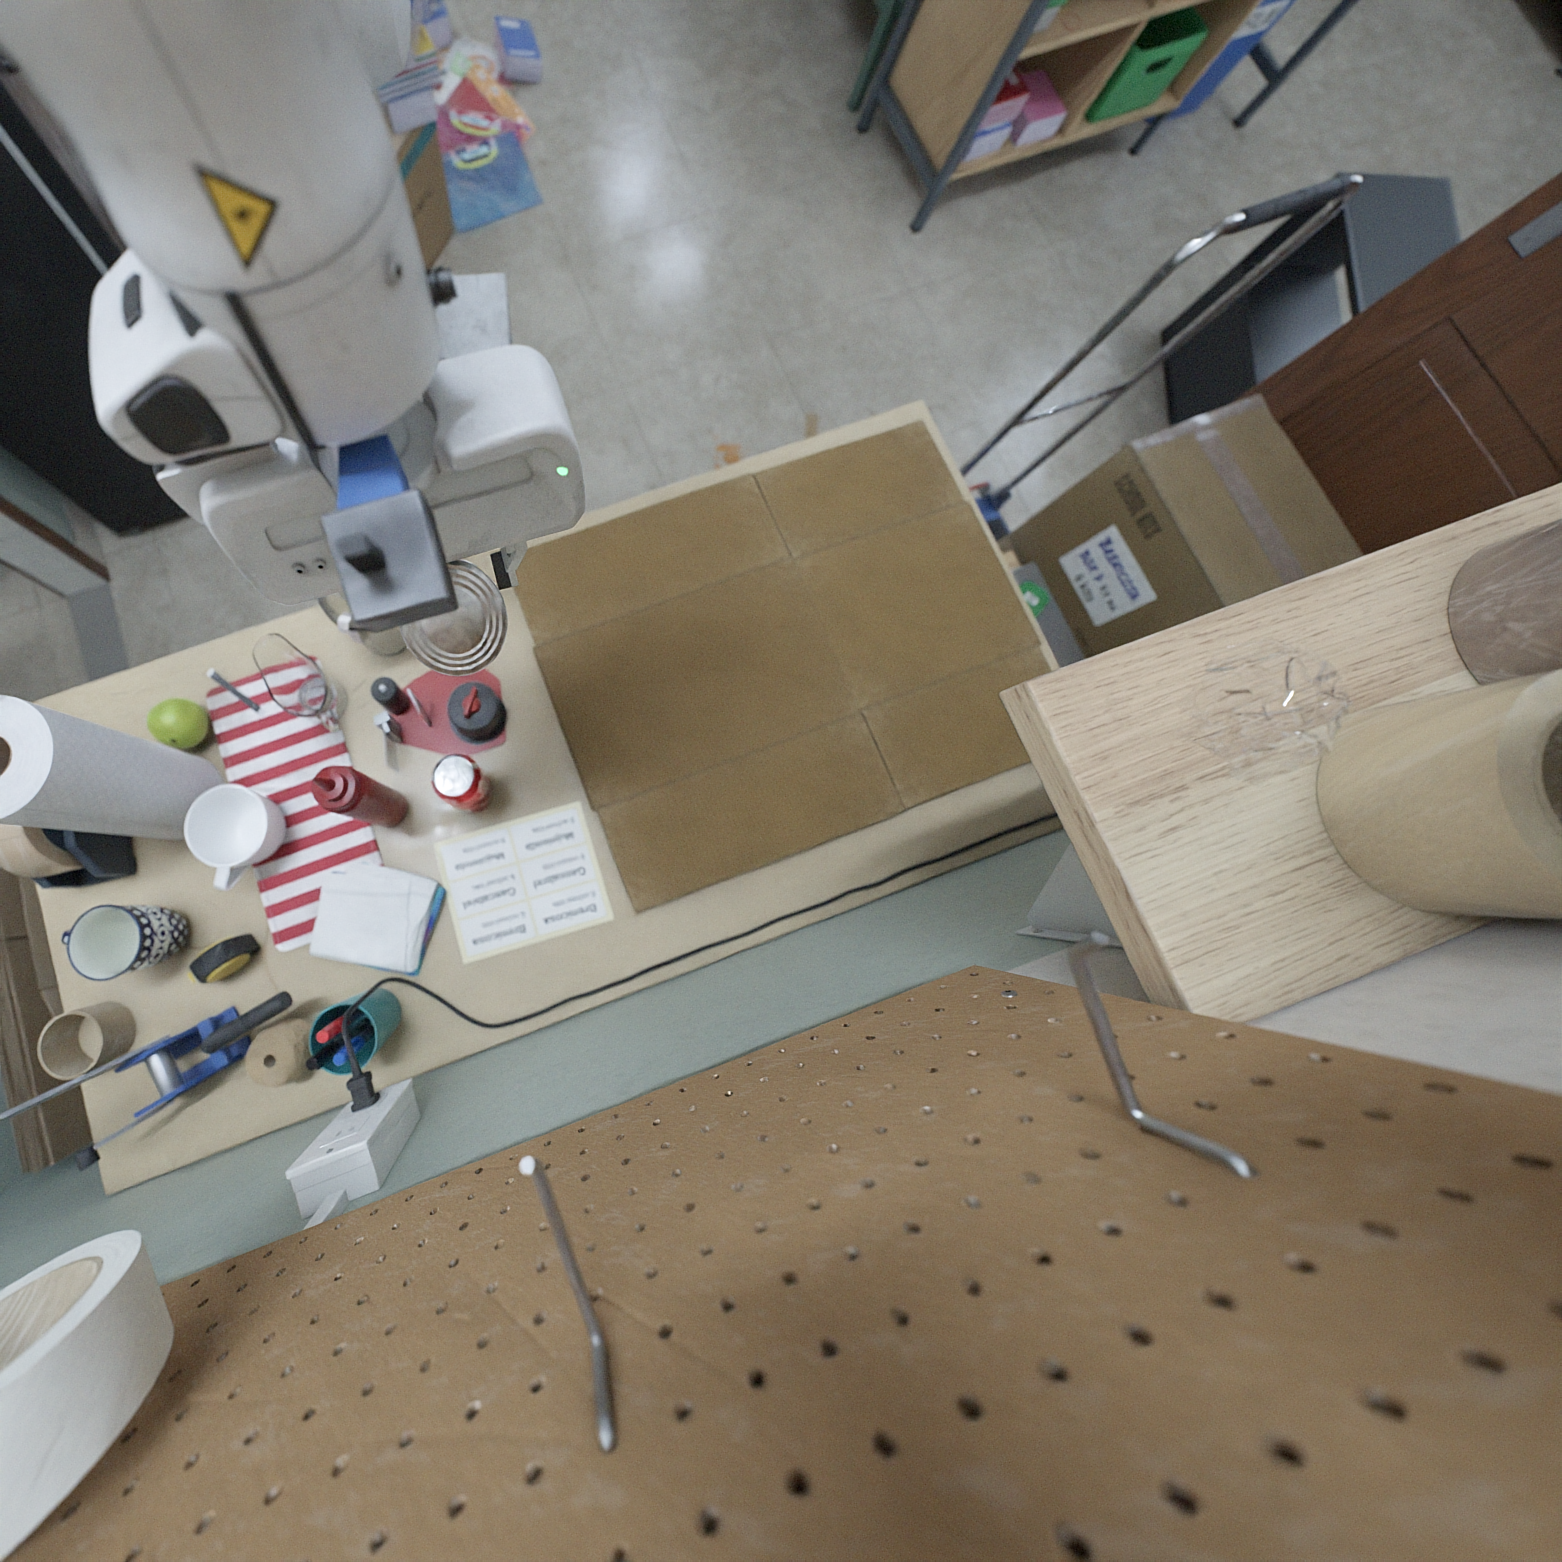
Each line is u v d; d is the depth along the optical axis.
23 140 0.870
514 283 1.777
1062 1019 0.252
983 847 0.661
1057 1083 0.212
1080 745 0.248
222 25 0.100
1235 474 0.933
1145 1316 0.127
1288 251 0.881
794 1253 0.179
